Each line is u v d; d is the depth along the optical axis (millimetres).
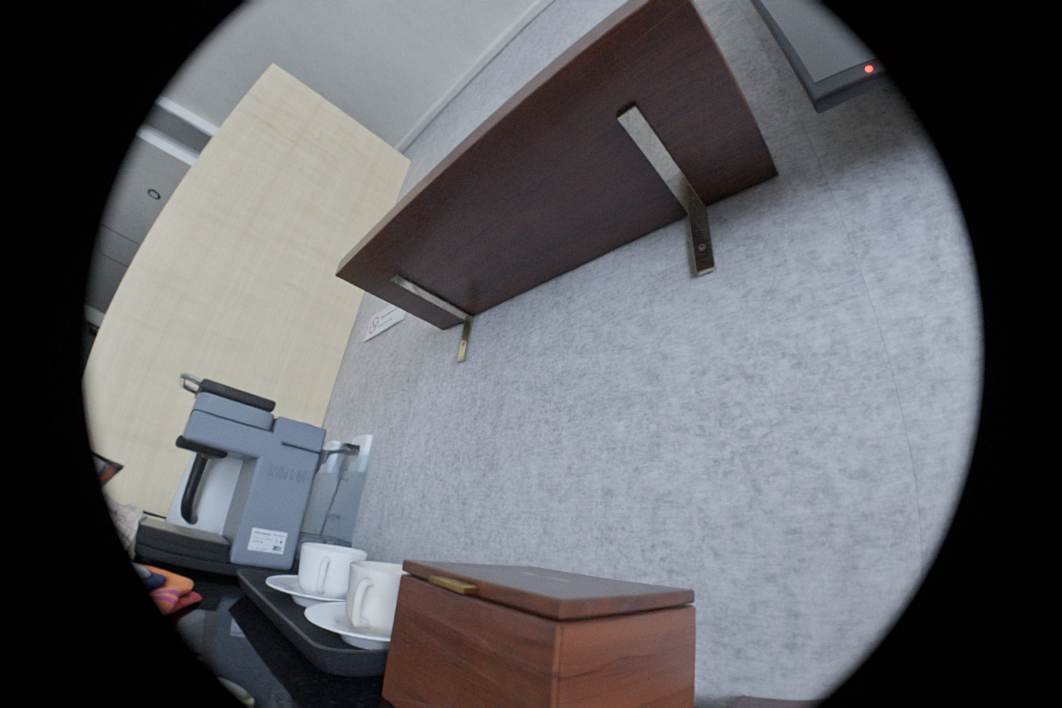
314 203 1211
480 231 506
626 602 195
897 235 283
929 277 256
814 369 299
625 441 398
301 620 354
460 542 511
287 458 566
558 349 520
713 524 310
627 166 396
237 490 576
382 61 1416
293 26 1275
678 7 258
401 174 1503
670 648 210
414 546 577
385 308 1053
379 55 1394
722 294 383
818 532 256
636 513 360
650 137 357
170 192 1762
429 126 1594
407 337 887
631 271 481
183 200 923
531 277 585
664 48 288
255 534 508
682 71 303
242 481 568
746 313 358
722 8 547
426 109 1602
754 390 327
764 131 414
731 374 347
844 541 242
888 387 256
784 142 391
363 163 1383
